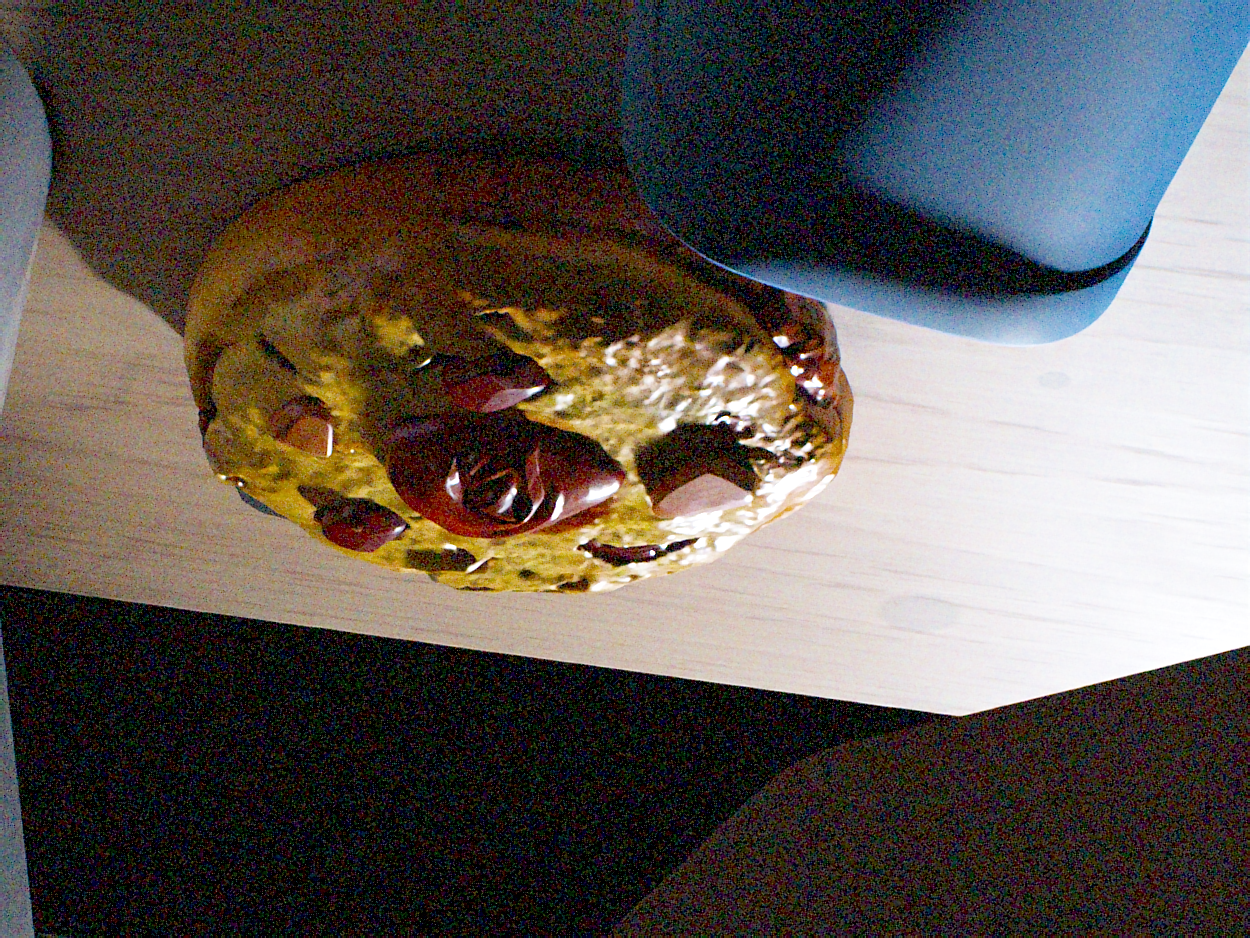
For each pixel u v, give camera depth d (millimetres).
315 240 426
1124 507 497
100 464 522
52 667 2738
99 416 507
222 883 3183
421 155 426
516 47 404
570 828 2945
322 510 486
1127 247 337
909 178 321
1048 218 324
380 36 405
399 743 2806
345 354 438
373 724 2774
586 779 2834
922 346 460
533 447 446
